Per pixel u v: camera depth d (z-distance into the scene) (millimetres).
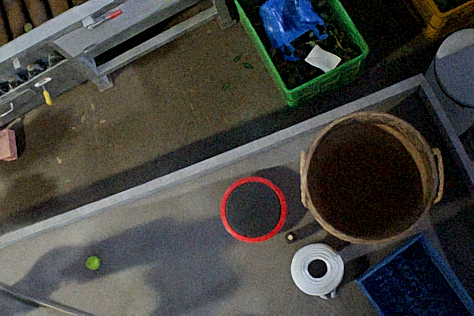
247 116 2489
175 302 1752
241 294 1659
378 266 1379
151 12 2305
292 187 1664
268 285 1627
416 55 2177
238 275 1678
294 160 1680
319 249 1531
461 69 1571
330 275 1499
